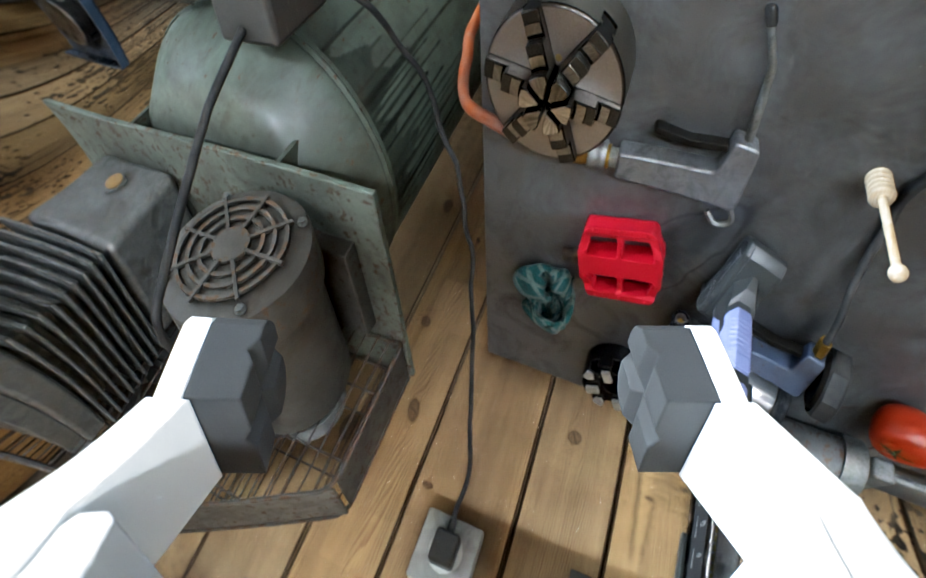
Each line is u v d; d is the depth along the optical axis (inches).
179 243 18.75
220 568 27.40
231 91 21.36
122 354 23.98
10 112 54.27
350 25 23.83
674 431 3.32
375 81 24.33
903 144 15.49
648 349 3.47
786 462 2.83
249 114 21.56
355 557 27.90
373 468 30.74
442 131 24.49
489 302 29.89
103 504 2.48
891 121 15.19
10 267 21.27
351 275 22.38
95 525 2.28
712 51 16.17
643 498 29.19
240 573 27.28
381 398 25.20
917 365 20.85
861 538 2.51
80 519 2.30
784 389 22.78
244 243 18.56
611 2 15.82
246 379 3.03
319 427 25.46
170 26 23.68
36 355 19.21
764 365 22.67
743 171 17.57
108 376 23.37
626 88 16.04
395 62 25.57
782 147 17.26
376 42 24.71
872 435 22.47
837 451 24.17
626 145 19.20
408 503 29.44
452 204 43.45
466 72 21.69
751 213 19.50
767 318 22.59
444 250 40.65
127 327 24.00
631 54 16.38
